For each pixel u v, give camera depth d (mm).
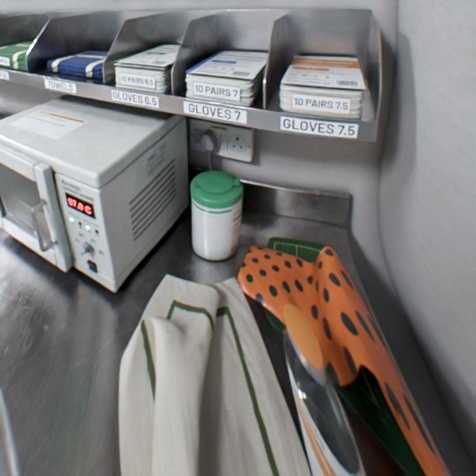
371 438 458
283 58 657
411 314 615
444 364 567
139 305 515
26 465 448
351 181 667
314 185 715
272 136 758
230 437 432
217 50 790
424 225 418
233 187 618
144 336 465
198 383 417
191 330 457
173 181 721
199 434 424
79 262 566
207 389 444
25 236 615
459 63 290
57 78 736
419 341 639
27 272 589
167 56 684
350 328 459
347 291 493
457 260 378
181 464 394
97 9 993
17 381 486
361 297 519
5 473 455
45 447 450
